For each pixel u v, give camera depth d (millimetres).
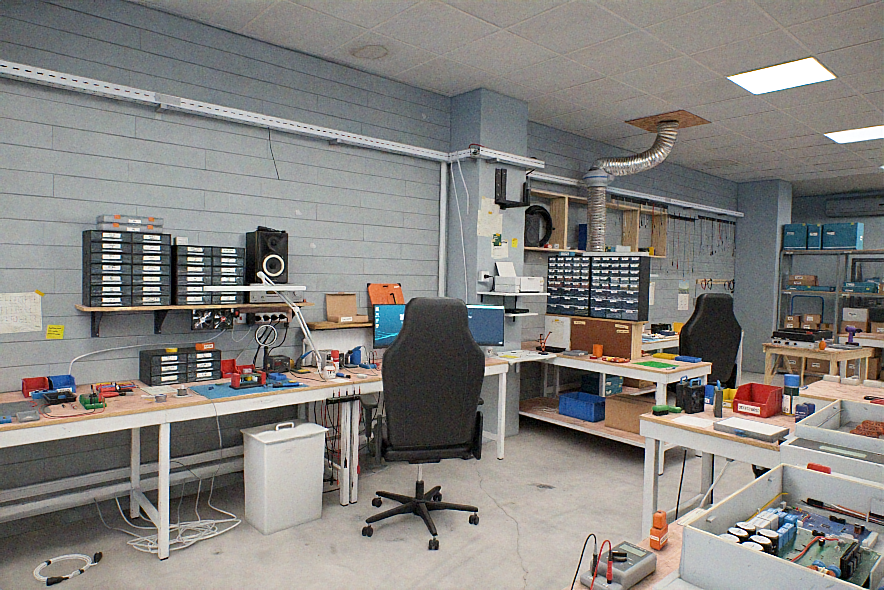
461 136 4818
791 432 2485
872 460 1416
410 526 3238
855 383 3626
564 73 4279
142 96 3229
